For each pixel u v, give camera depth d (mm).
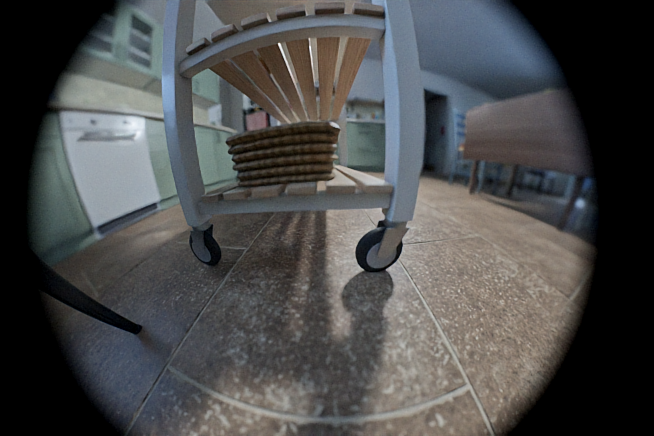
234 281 252
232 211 222
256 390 88
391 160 183
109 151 383
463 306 139
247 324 169
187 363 96
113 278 179
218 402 68
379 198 197
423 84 1911
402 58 107
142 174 667
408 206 188
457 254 252
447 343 104
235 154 206
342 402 79
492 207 508
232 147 201
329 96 391
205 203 220
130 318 115
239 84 252
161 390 55
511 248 201
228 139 188
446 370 76
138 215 674
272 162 203
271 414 68
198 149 1300
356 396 82
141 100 703
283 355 131
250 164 207
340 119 684
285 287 243
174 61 108
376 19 91
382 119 2082
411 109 135
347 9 180
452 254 257
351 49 167
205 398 67
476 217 418
